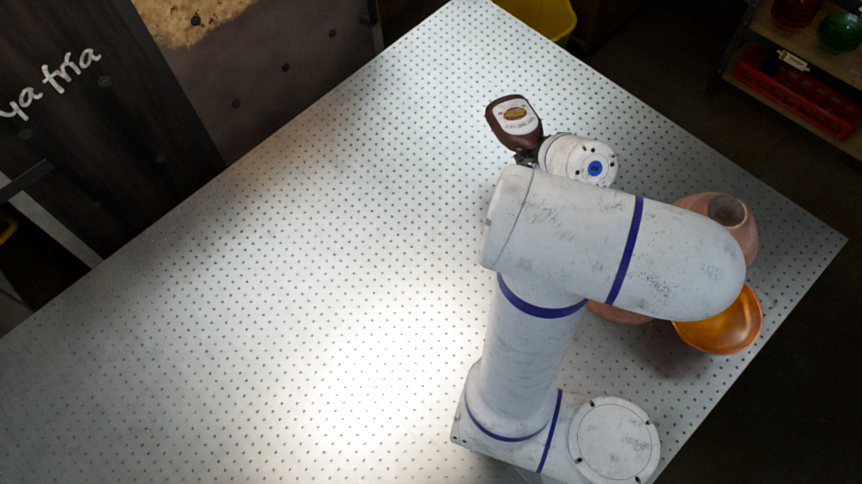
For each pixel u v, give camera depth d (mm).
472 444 1152
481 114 1799
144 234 1663
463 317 1522
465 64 1887
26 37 1379
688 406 1405
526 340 793
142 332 1537
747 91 2637
